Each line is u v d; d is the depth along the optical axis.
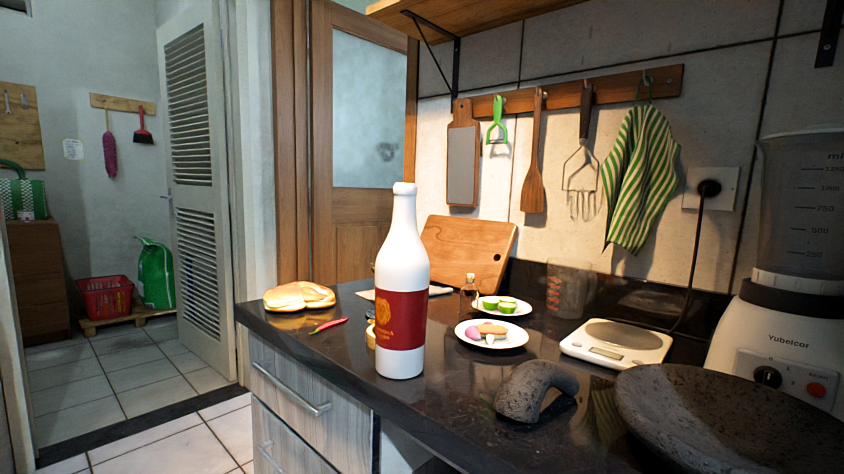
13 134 2.536
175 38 2.087
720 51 0.704
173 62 2.165
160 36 2.223
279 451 0.823
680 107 0.754
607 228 0.811
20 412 1.370
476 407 0.485
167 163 2.367
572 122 0.899
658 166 0.776
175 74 2.165
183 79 2.116
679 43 0.745
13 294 1.377
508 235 1.003
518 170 1.005
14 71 2.509
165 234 3.273
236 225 1.924
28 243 2.329
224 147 1.906
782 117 0.657
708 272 0.749
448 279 1.063
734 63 0.693
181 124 2.205
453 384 0.539
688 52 0.738
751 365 0.511
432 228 1.177
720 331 0.561
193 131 2.064
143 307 2.983
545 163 0.953
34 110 2.591
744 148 0.695
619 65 0.821
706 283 0.752
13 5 2.524
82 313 2.800
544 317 0.845
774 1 0.650
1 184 2.402
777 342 0.505
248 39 1.768
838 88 0.610
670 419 0.415
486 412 0.475
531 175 0.938
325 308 0.842
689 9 0.729
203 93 1.977
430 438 0.461
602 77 0.831
